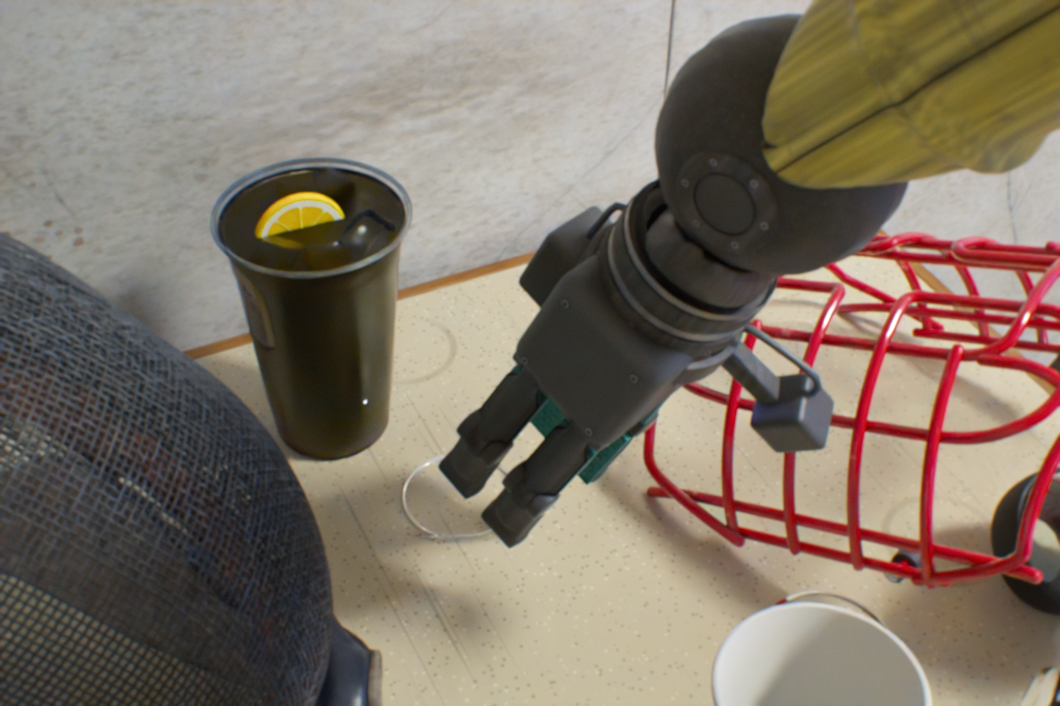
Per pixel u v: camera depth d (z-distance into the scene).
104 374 0.463
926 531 0.622
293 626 0.505
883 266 0.892
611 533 0.721
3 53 0.684
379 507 0.732
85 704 0.448
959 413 0.791
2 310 0.451
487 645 0.667
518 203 0.889
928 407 0.794
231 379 0.805
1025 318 0.616
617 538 0.718
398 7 0.767
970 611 0.685
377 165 0.824
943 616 0.683
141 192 0.765
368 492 0.740
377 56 0.780
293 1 0.737
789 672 0.567
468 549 0.712
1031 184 1.113
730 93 0.450
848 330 0.844
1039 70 0.378
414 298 0.862
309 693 0.528
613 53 0.851
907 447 0.770
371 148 0.815
